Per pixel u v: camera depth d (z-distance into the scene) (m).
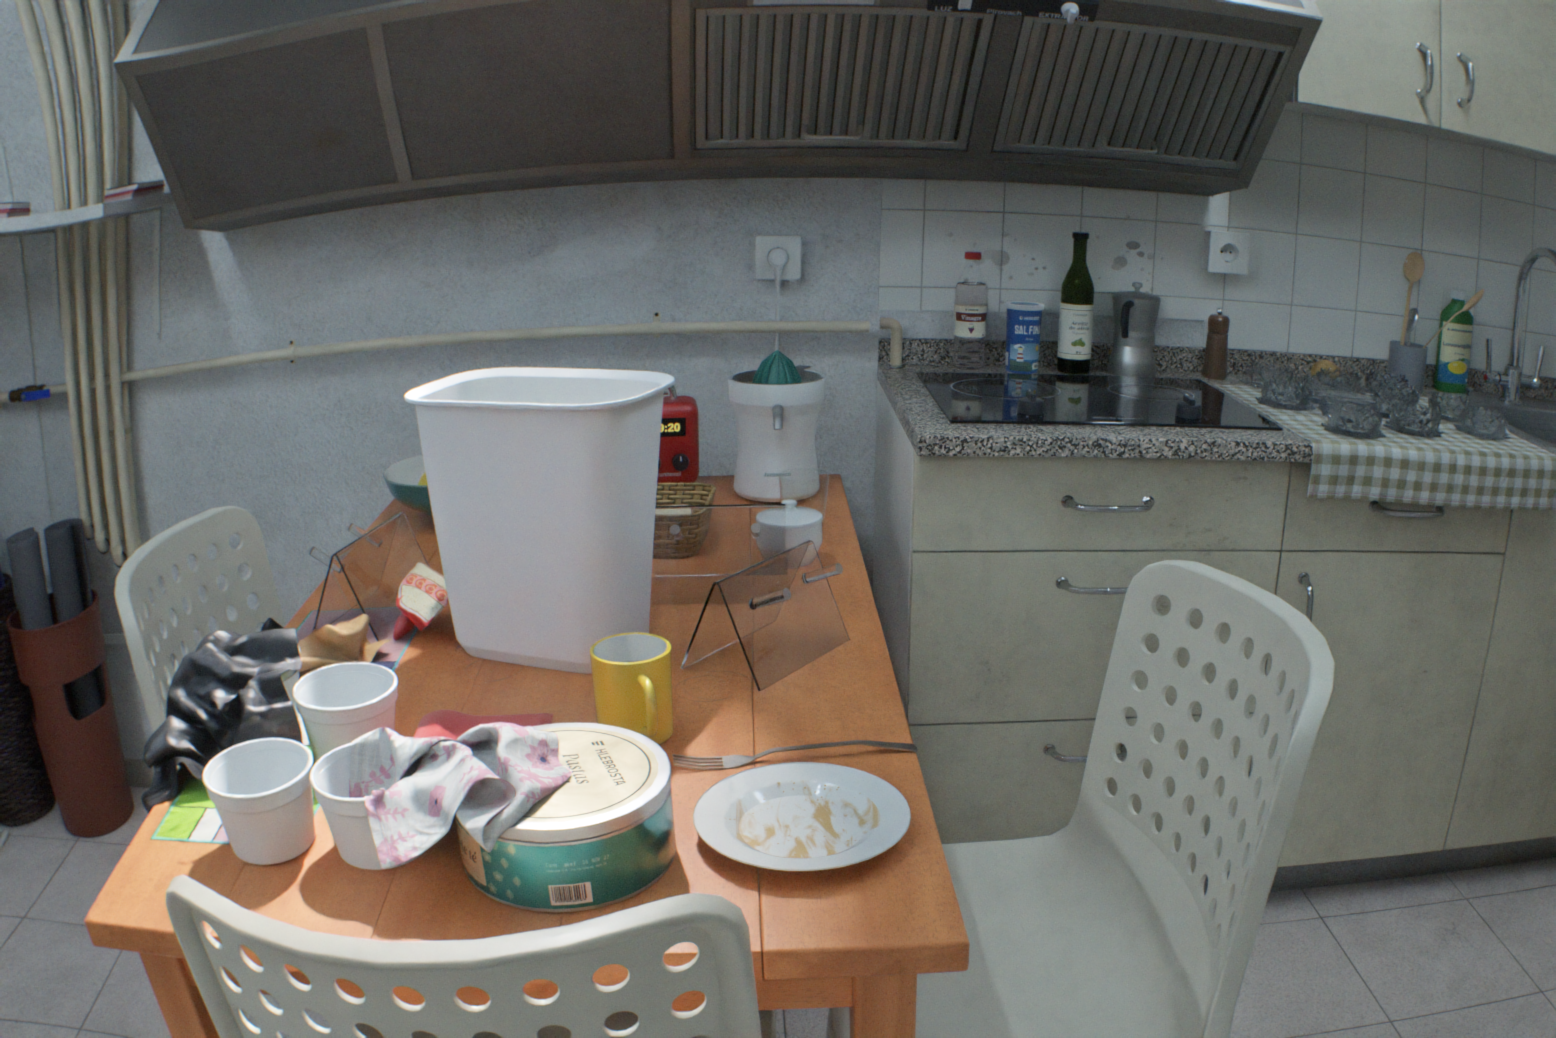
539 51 1.705
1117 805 1.599
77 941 1.874
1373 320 2.498
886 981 1.019
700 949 0.850
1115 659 1.579
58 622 2.129
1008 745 2.097
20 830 2.191
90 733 2.166
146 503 2.233
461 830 0.982
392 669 1.393
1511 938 2.220
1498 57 1.991
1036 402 1.964
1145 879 1.518
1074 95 1.941
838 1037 1.321
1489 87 2.015
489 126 1.839
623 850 0.983
